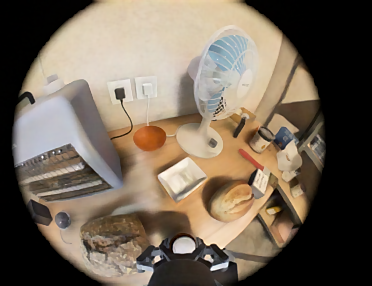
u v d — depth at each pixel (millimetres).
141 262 82
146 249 117
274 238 457
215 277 276
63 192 149
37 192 109
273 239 463
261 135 337
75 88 97
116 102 333
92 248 92
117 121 420
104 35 181
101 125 194
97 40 182
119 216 166
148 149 307
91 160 138
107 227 132
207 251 111
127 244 116
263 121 891
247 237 638
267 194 241
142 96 362
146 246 134
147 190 263
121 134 421
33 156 74
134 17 173
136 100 394
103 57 231
